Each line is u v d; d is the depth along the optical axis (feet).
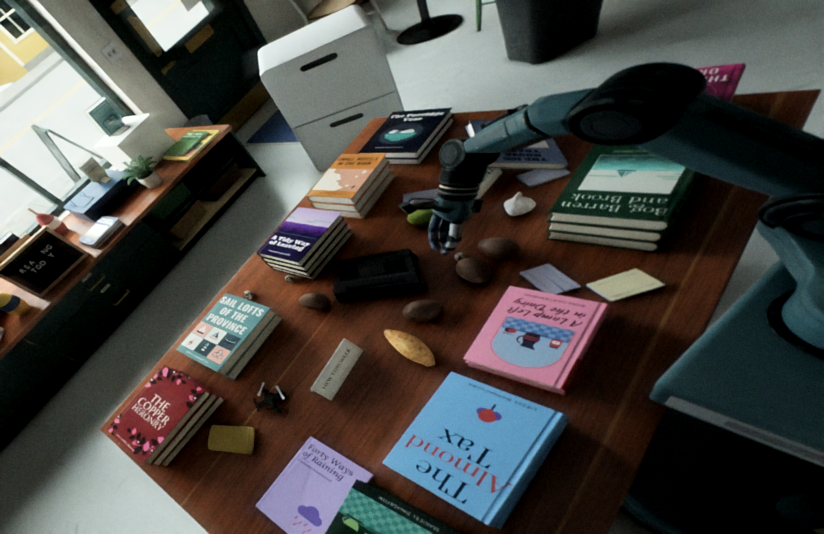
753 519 2.711
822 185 1.411
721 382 1.556
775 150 1.427
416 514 2.045
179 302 7.994
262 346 3.600
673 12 6.751
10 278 7.042
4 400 7.220
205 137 8.234
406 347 2.838
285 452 2.916
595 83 6.578
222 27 10.183
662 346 2.298
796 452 1.460
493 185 3.528
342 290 3.391
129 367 7.496
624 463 2.074
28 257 7.094
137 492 5.797
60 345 7.529
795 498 2.466
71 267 7.425
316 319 3.512
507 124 1.990
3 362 6.966
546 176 3.306
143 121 8.205
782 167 1.437
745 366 1.552
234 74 10.856
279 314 3.738
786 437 1.423
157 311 8.137
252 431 3.085
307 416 3.007
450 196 2.466
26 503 6.616
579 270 2.760
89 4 8.189
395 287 3.204
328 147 7.869
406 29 10.529
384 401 2.818
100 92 9.276
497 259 3.085
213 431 3.221
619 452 2.108
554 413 2.115
